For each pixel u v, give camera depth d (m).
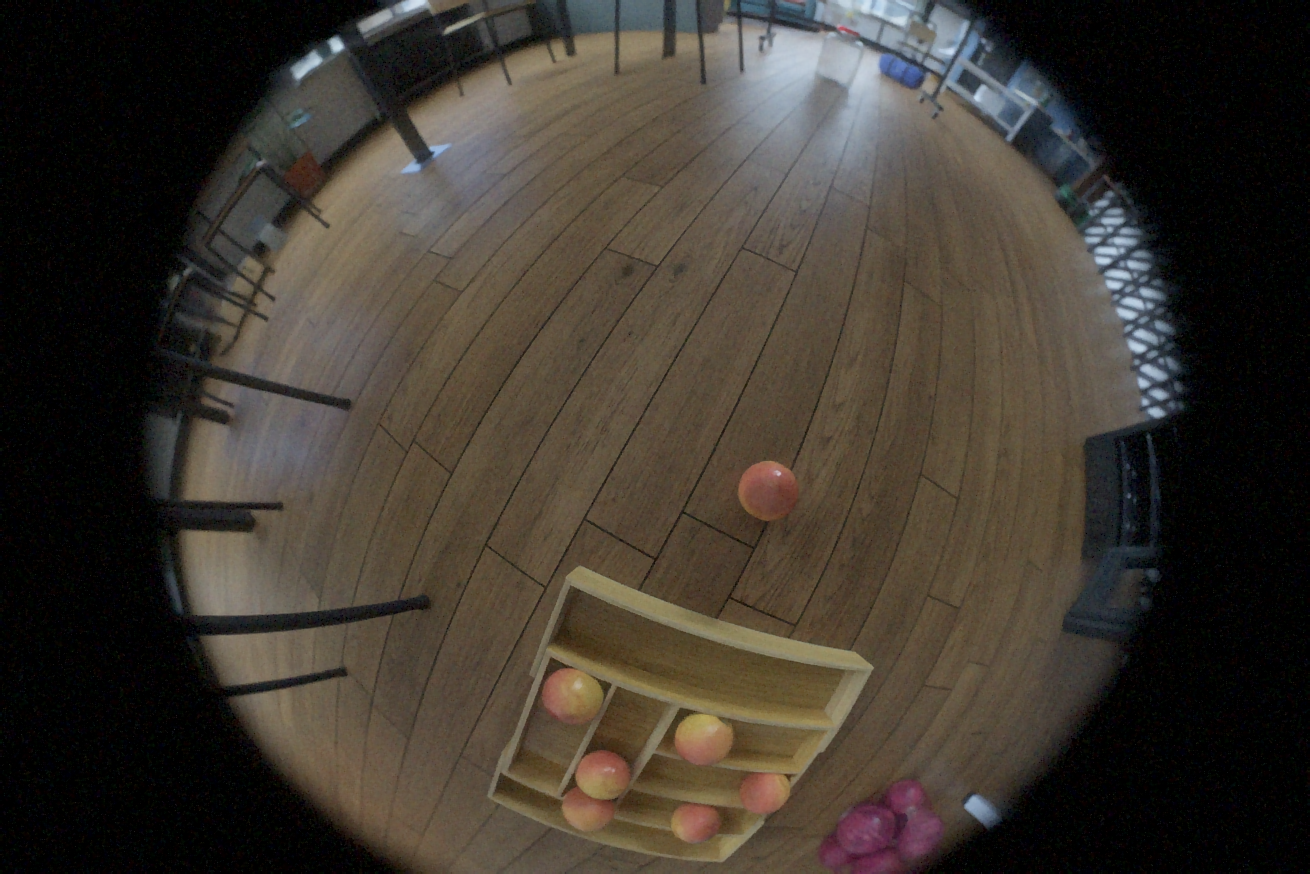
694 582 0.355
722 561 0.361
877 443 0.393
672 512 0.377
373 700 0.281
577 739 0.280
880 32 1.517
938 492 0.371
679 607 0.343
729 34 1.186
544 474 0.391
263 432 0.418
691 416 0.407
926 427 0.396
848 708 0.254
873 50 1.929
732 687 0.309
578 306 0.452
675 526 0.373
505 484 0.388
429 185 0.592
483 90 0.865
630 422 0.406
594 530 0.373
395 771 0.228
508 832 0.210
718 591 0.352
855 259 0.477
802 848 0.190
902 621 0.326
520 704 0.308
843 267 0.471
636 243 0.483
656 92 0.689
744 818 0.223
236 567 0.309
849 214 0.512
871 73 1.086
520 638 0.336
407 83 0.862
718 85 0.717
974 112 1.492
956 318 0.449
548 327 0.444
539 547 0.368
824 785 0.250
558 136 0.610
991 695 0.251
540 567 0.361
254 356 0.493
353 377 0.439
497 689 0.313
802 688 0.303
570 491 0.385
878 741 0.268
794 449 0.394
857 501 0.374
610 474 0.390
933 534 0.355
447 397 0.420
